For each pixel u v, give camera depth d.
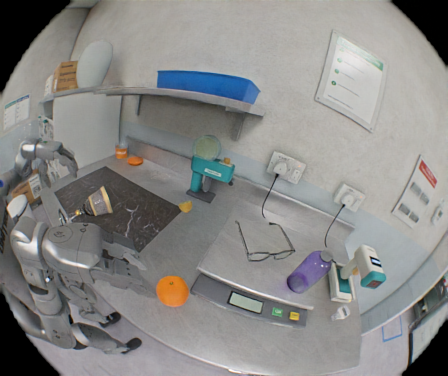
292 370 0.152
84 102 0.433
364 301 0.744
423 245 0.396
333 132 0.453
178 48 0.461
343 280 0.361
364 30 0.177
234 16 0.336
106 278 0.112
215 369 0.539
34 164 0.788
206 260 0.332
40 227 0.075
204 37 0.415
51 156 0.188
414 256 0.450
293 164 0.531
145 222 0.422
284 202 0.616
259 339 0.225
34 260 0.053
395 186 0.417
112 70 0.582
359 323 0.239
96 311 0.442
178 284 0.262
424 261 0.406
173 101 0.588
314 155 0.515
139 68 0.545
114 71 0.582
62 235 0.098
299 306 0.274
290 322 0.244
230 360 0.176
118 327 0.579
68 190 0.384
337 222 0.570
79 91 0.366
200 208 0.553
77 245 0.102
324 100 0.410
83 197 0.396
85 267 0.093
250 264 0.352
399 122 0.309
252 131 0.553
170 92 0.328
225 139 0.600
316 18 0.245
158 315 0.225
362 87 0.325
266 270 0.346
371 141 0.404
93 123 0.552
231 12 0.326
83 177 0.476
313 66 0.369
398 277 0.551
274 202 0.630
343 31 0.234
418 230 0.402
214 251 0.360
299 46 0.345
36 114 0.557
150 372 0.384
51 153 0.186
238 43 0.403
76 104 0.393
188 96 0.322
